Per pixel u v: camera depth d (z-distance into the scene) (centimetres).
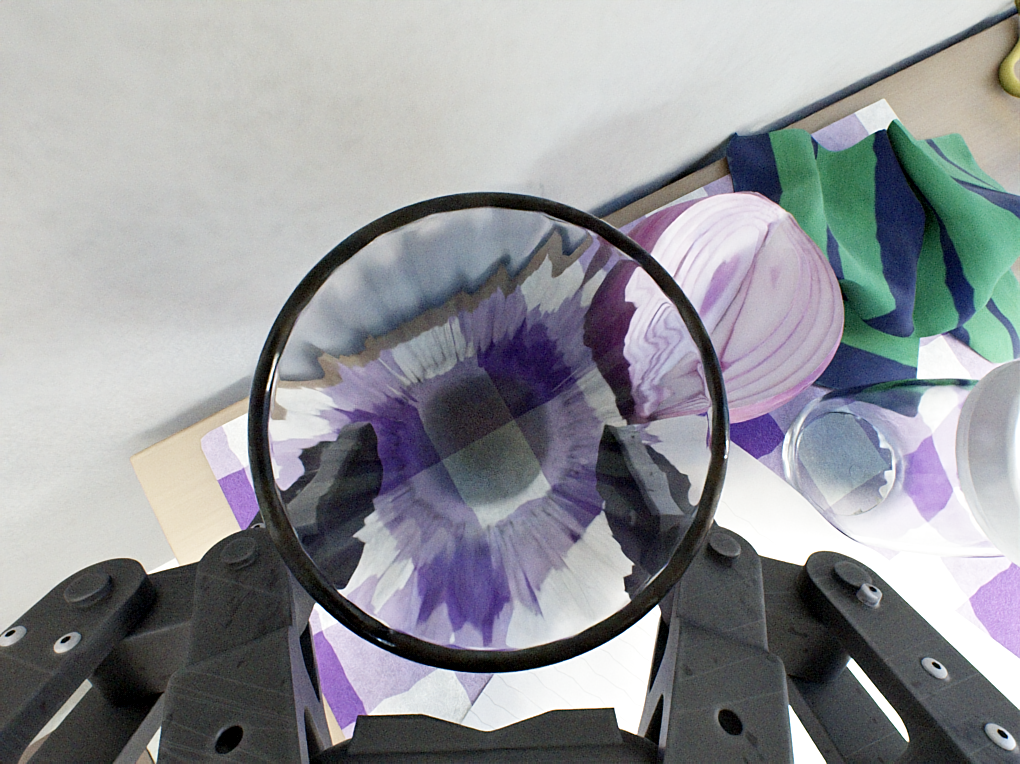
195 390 14.3
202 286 9.9
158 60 5.6
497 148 11.0
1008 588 16.6
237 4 5.5
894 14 16.0
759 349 11.6
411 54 7.4
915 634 5.8
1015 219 15.3
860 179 17.6
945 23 19.7
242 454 14.7
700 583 6.4
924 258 17.2
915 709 5.1
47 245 7.0
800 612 6.6
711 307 12.5
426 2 6.7
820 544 15.4
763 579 7.1
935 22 19.0
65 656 5.1
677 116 14.5
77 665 5.2
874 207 17.2
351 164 9.0
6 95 5.0
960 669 5.4
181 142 6.7
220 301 10.8
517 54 8.6
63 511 17.6
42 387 10.1
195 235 8.5
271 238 9.7
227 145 7.1
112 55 5.3
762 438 16.6
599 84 10.8
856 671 15.5
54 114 5.5
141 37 5.2
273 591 6.0
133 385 12.1
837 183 18.3
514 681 14.3
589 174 15.1
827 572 6.7
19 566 21.0
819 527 15.0
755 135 18.9
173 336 11.0
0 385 9.3
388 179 10.0
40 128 5.5
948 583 16.4
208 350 12.5
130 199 7.1
